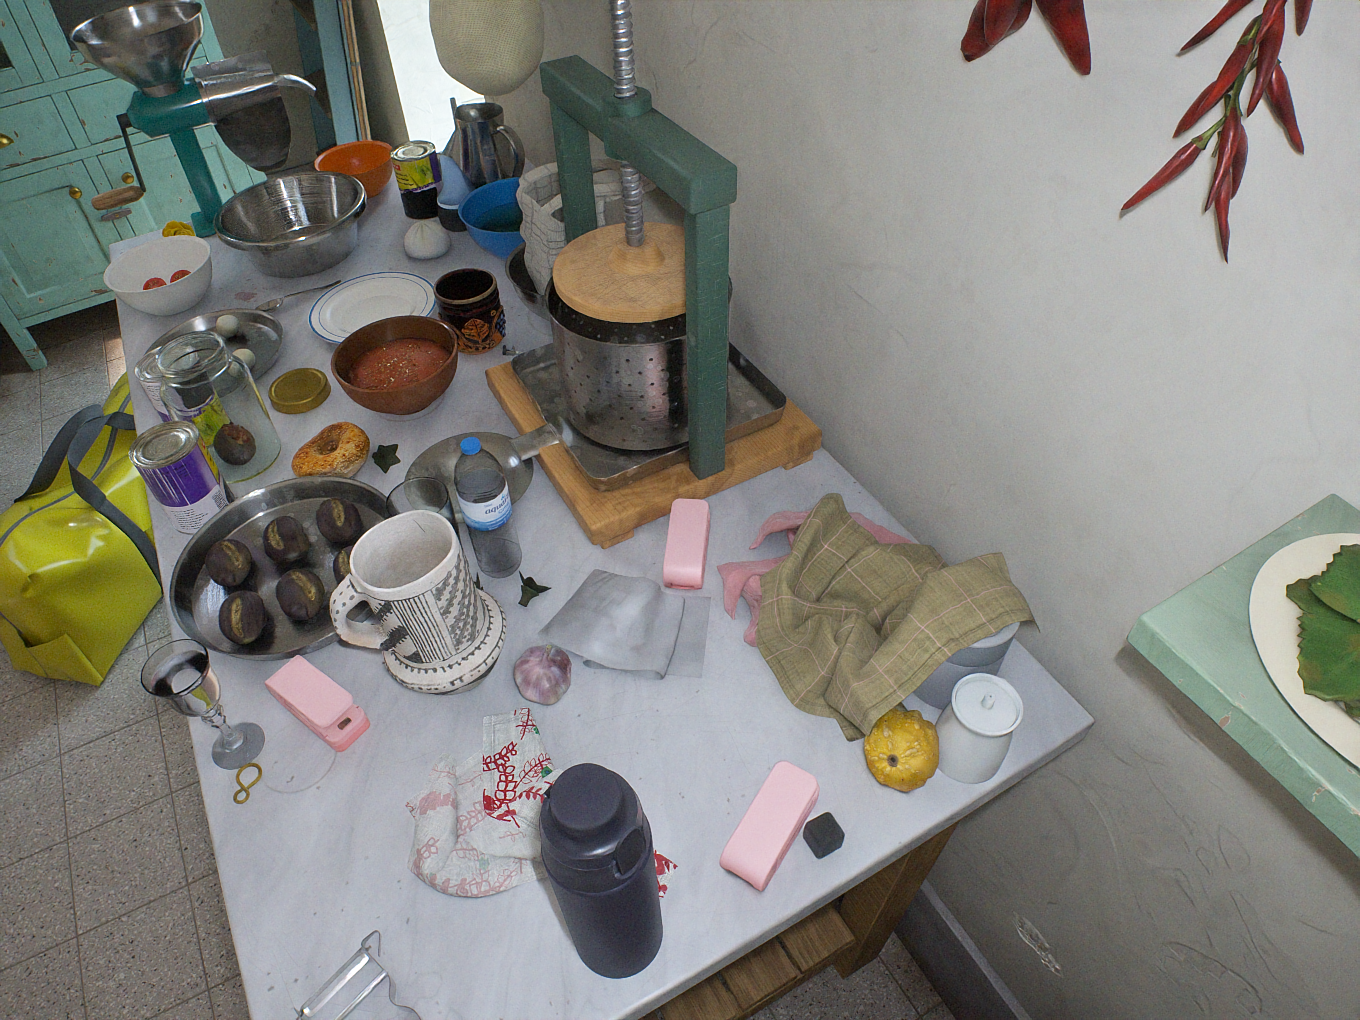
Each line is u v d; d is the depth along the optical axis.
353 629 0.745
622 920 0.554
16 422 2.490
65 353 2.723
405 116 2.533
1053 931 1.033
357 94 2.505
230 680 0.846
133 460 0.916
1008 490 0.813
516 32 1.088
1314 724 0.400
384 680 0.842
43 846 1.602
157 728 1.778
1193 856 0.767
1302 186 0.478
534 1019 0.634
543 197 1.186
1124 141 0.569
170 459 0.914
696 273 0.767
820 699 0.808
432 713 0.816
